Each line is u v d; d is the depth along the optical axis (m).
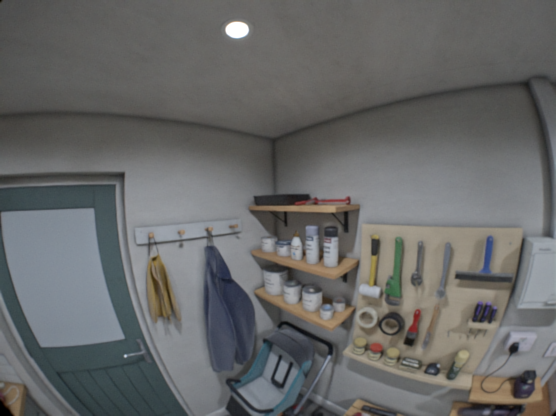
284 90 0.696
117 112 0.649
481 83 0.415
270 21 0.335
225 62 0.490
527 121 0.314
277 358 1.010
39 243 0.450
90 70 0.330
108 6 0.155
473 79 0.413
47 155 0.440
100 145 0.629
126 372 0.624
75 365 0.401
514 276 0.360
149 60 0.399
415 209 0.717
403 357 0.636
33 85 0.221
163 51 0.379
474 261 0.500
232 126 1.062
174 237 0.872
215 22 0.317
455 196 0.589
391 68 0.496
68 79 0.310
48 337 0.351
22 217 0.385
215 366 0.852
